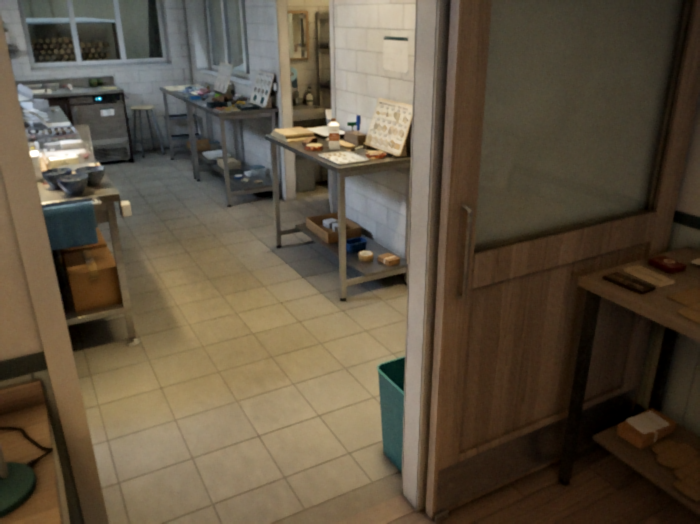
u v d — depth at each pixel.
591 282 2.073
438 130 1.765
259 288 4.175
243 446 2.663
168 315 3.815
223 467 2.542
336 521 2.272
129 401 2.977
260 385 3.095
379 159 3.795
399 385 2.576
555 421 2.441
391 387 2.390
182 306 3.930
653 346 2.606
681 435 2.462
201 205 5.965
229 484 2.450
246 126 6.722
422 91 1.768
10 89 1.223
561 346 2.313
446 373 2.035
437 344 1.994
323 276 4.353
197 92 6.760
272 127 5.854
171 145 7.740
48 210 2.937
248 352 3.395
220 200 6.117
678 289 2.016
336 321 3.724
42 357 1.435
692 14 2.042
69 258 3.474
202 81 7.915
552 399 2.401
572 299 2.250
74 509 1.614
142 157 7.936
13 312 1.378
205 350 3.423
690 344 2.449
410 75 3.799
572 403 2.295
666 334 2.460
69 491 1.589
